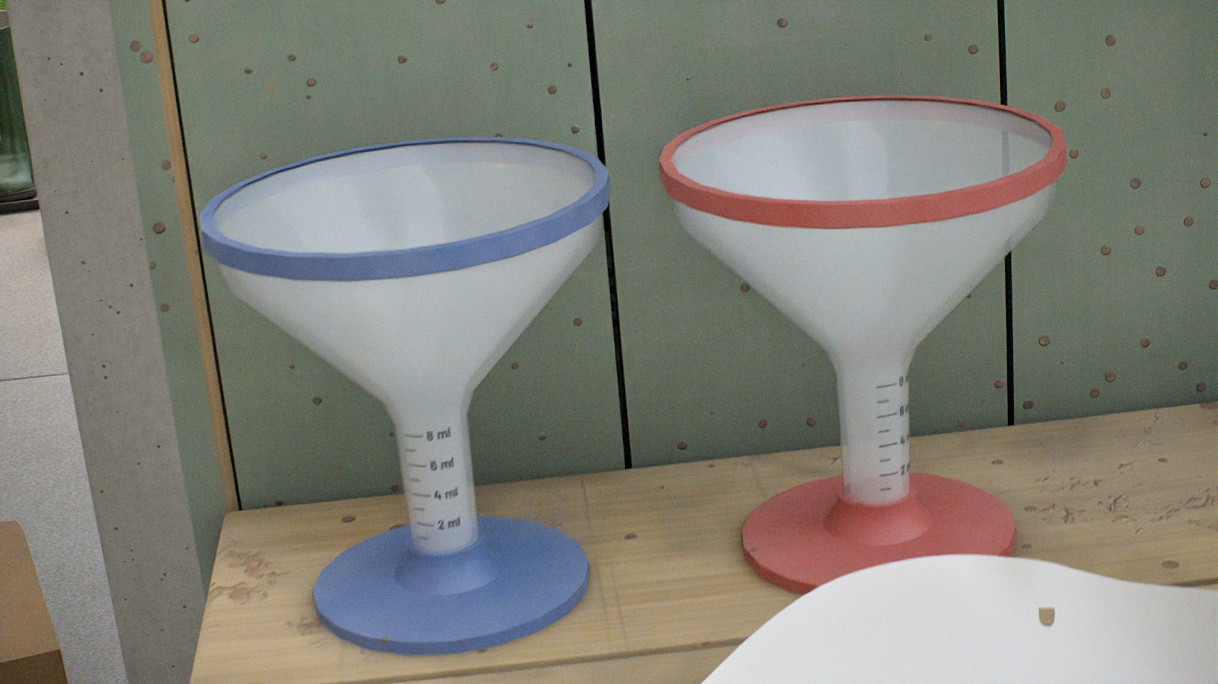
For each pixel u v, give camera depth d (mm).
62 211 1730
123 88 622
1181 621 474
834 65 636
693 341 663
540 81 630
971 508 607
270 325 650
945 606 499
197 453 663
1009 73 641
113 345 1773
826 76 637
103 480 1814
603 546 617
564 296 654
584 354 661
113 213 1734
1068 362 675
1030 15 635
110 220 1736
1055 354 674
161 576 1849
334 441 665
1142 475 629
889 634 498
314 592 595
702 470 662
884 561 580
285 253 515
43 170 1717
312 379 657
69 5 1673
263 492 669
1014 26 636
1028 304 667
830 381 671
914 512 594
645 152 641
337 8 618
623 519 633
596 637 564
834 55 635
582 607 581
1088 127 649
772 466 661
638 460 675
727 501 639
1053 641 486
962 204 516
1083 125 649
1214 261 667
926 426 679
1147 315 672
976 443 663
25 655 2002
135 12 614
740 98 637
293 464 666
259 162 632
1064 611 489
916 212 514
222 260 531
